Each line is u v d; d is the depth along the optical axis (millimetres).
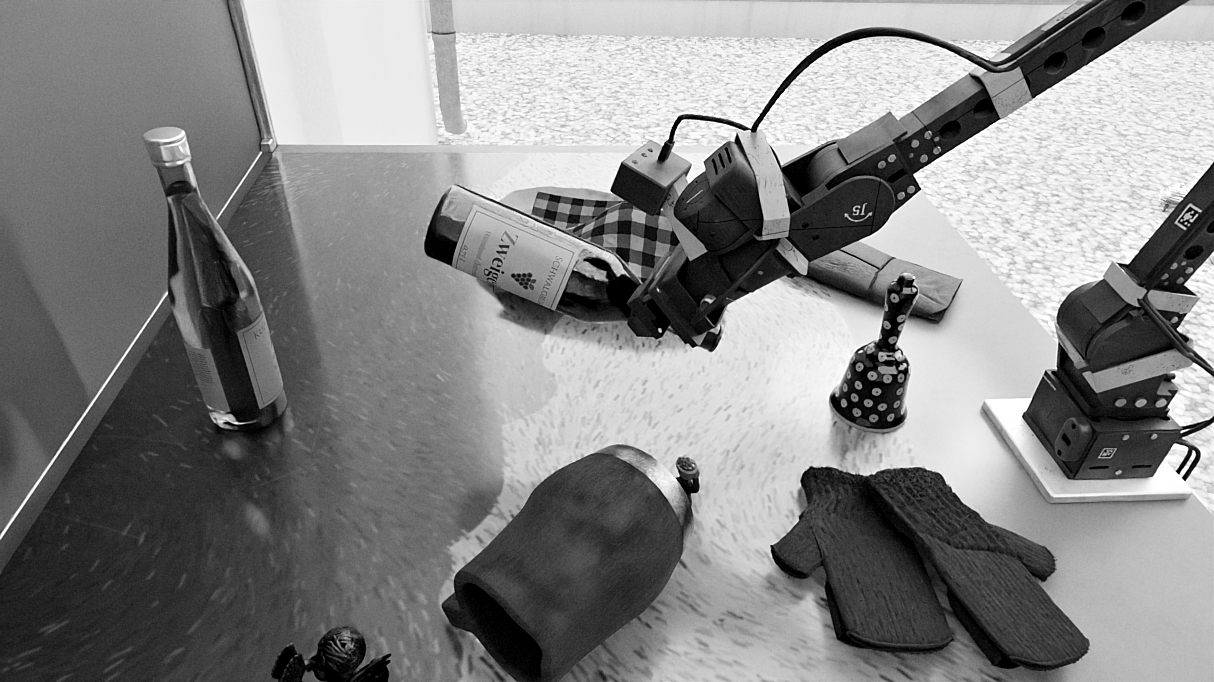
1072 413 790
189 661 619
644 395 892
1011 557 691
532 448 818
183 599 663
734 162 621
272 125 1390
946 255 1175
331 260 1102
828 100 4223
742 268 676
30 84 767
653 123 3882
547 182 1325
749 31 5097
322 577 684
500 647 609
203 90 1156
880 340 828
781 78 4489
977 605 633
